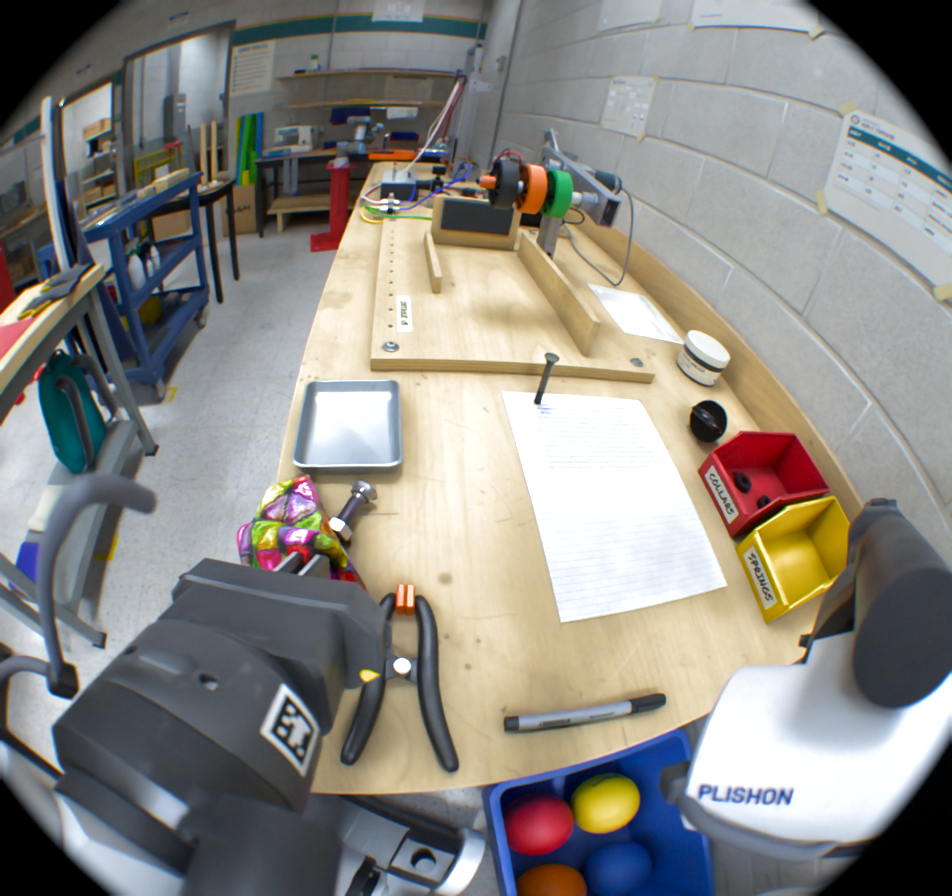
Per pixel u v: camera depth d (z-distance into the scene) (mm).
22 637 628
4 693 444
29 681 545
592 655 307
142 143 2295
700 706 273
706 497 451
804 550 406
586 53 907
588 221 1130
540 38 1218
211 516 1180
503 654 302
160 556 1035
